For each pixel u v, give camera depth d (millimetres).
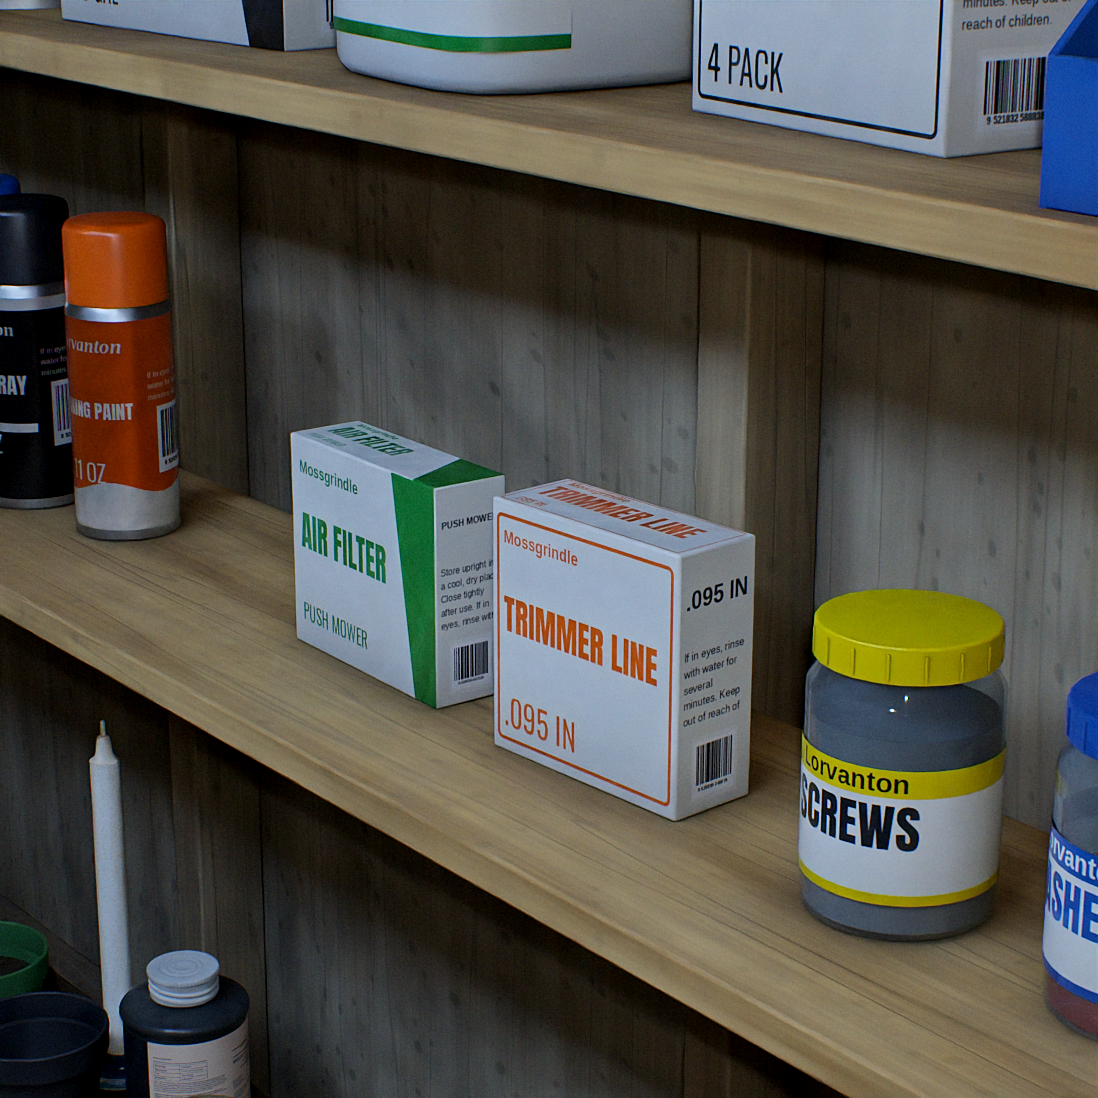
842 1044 972
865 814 1041
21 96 1980
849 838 1048
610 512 1202
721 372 1291
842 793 1045
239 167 1738
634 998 1544
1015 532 1223
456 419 1584
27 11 1488
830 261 1291
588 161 994
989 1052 966
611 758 1200
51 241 1623
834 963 1038
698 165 942
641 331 1422
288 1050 1914
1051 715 1226
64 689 2115
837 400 1305
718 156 942
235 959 1898
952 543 1258
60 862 2185
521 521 1216
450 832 1165
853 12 966
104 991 1836
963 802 1039
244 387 1783
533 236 1486
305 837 1834
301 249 1693
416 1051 1764
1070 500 1191
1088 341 1165
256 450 1789
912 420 1265
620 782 1199
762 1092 1415
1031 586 1221
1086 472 1180
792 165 921
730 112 1041
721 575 1158
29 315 1626
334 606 1380
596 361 1460
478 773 1233
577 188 1445
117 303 1553
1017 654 1236
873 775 1034
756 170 918
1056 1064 958
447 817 1181
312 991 1868
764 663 1335
